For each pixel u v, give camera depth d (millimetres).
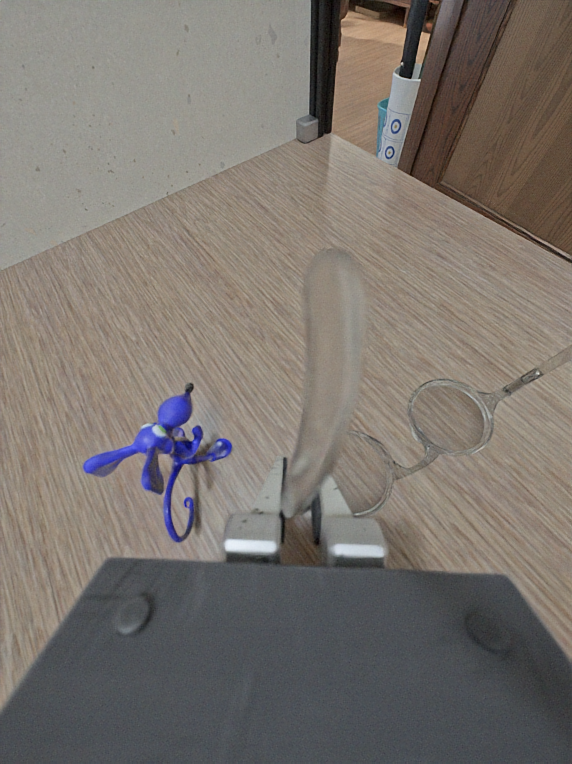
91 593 56
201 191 286
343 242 241
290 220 258
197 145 270
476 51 853
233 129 279
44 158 214
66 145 217
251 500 152
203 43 223
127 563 63
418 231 243
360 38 2626
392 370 184
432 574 62
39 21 172
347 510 90
